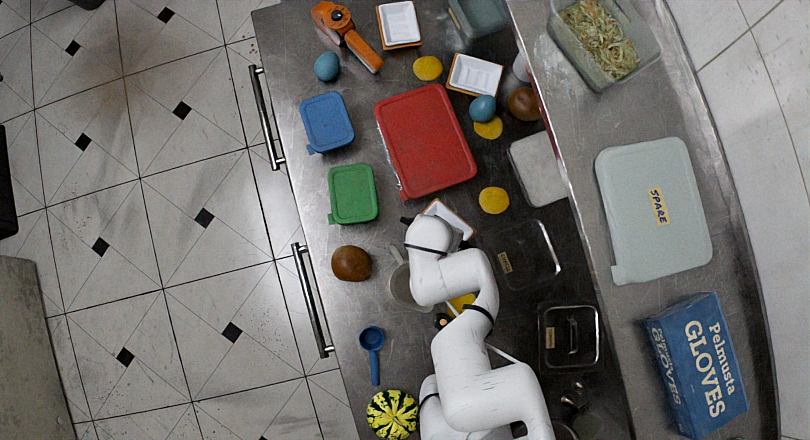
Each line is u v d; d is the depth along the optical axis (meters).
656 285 0.942
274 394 2.318
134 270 2.389
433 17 1.599
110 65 2.514
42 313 2.311
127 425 2.299
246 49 2.516
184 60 2.512
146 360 2.337
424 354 1.478
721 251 0.949
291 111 1.565
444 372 0.936
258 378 2.327
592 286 1.497
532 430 0.873
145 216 2.419
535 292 1.497
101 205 2.427
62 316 2.362
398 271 1.507
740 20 0.781
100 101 2.491
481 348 0.962
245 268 2.388
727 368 0.858
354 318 1.491
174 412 2.308
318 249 1.515
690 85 0.973
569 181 0.967
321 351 1.576
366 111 1.563
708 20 0.870
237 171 2.442
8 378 1.898
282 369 2.332
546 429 0.866
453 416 0.887
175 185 2.436
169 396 2.317
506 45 1.587
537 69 0.994
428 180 1.464
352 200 1.458
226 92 2.490
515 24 1.006
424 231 1.086
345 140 1.476
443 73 1.577
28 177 2.447
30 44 2.539
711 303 0.873
